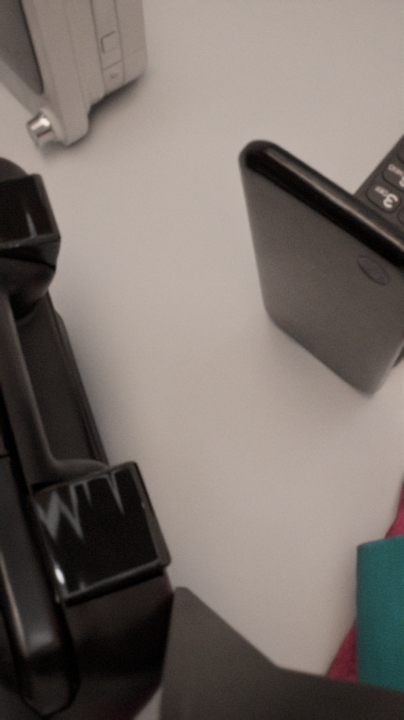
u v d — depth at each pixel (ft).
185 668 0.260
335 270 0.450
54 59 0.698
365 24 0.886
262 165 0.405
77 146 0.866
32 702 0.299
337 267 0.442
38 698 0.299
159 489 0.676
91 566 0.342
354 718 0.215
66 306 0.773
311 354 0.710
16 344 0.403
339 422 0.677
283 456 0.672
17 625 0.303
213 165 0.822
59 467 0.376
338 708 0.221
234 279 0.756
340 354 0.612
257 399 0.699
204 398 0.707
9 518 0.329
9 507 0.333
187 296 0.756
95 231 0.808
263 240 0.516
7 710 0.314
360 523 0.636
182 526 0.659
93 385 0.730
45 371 0.466
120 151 0.852
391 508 0.637
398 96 0.828
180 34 0.923
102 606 0.339
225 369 0.716
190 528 0.657
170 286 0.764
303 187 0.391
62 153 0.865
